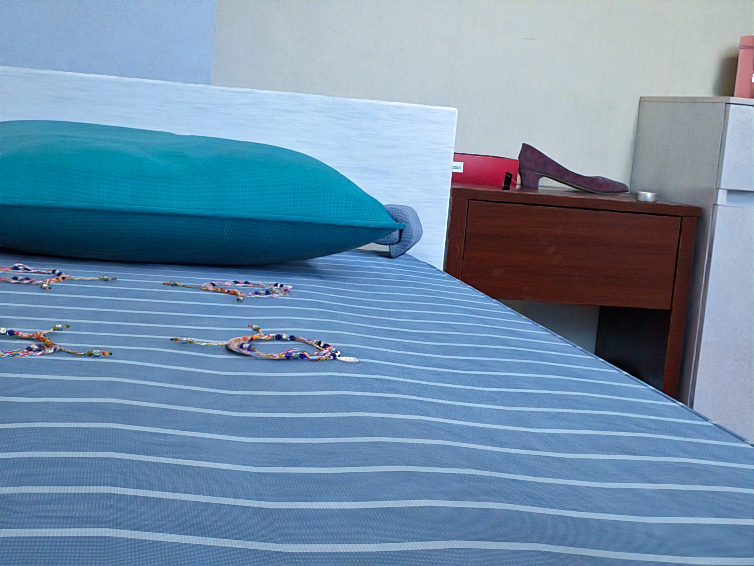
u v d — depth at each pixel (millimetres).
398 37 2660
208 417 575
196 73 2461
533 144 2750
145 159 1055
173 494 454
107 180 1025
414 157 1468
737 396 2453
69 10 2419
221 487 471
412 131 1463
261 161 1090
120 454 493
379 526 443
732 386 2448
